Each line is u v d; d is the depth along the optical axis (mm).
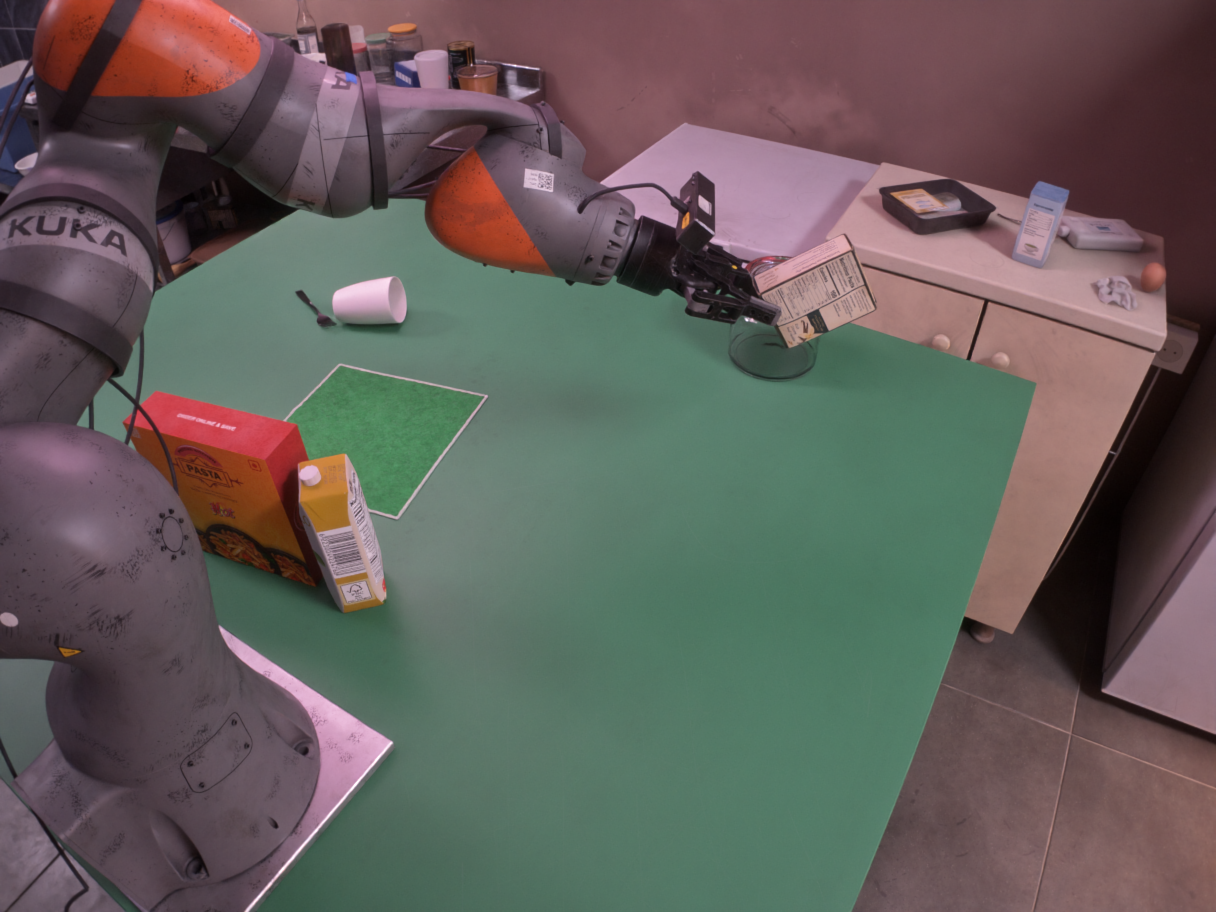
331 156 690
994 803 1628
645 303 1456
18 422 532
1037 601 2023
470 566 1012
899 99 1872
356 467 1140
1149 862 1505
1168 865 1495
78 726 587
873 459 1156
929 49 1766
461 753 826
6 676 870
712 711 864
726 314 843
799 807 783
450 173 779
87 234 552
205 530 986
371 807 780
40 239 532
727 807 784
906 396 1263
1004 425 1213
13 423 525
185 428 879
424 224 1690
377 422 1212
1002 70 1713
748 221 1690
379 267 1558
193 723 627
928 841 1574
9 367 520
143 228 599
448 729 847
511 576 1001
